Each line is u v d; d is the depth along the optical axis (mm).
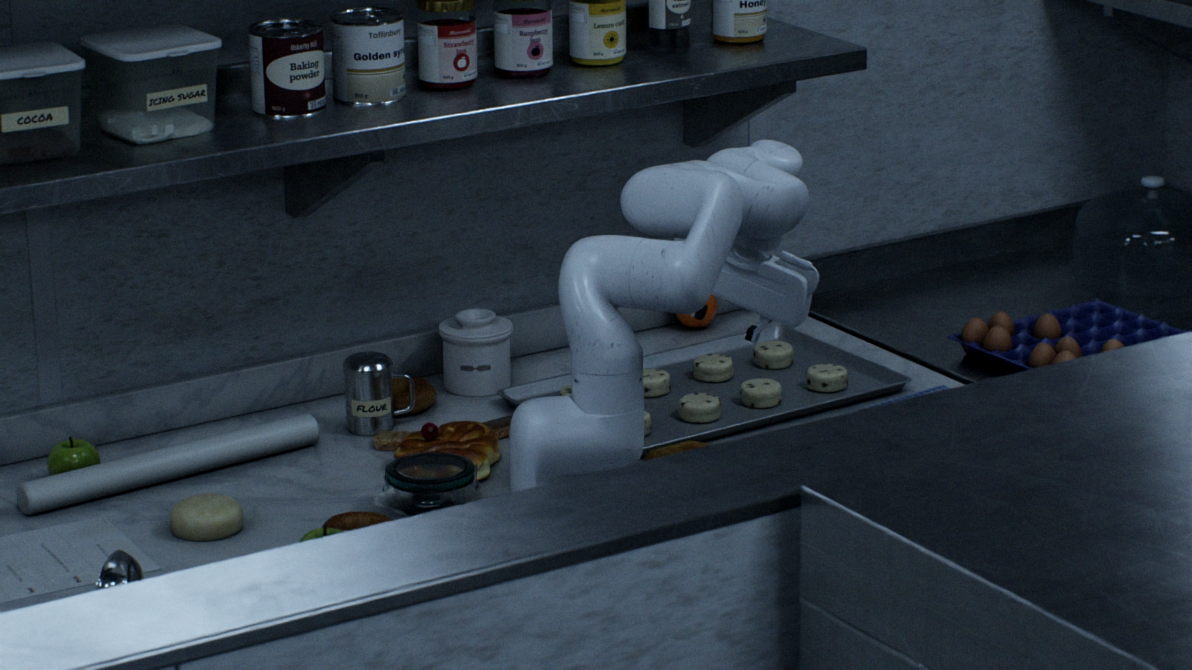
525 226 4583
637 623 1648
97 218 4197
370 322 4482
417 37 4379
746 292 3955
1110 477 1662
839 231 4914
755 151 3871
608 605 1634
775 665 1710
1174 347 1903
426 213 4482
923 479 1663
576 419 3504
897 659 1608
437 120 4097
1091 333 4609
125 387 4292
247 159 3958
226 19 4220
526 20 4260
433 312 4536
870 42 4842
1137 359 1881
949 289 4903
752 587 1685
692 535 1652
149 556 3874
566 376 4466
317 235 4393
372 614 1548
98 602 1541
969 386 1838
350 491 4083
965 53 4954
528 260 4603
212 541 3920
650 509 1653
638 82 4267
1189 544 1569
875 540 1604
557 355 4613
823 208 4883
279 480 4126
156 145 3971
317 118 4096
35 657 1478
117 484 4063
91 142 3990
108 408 4255
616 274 3507
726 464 1717
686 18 4417
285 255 4373
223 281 4330
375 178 4419
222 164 3940
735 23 4464
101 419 4254
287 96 4084
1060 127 5110
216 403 4347
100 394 4262
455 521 1640
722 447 1743
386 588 1554
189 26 4192
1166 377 1849
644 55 4425
